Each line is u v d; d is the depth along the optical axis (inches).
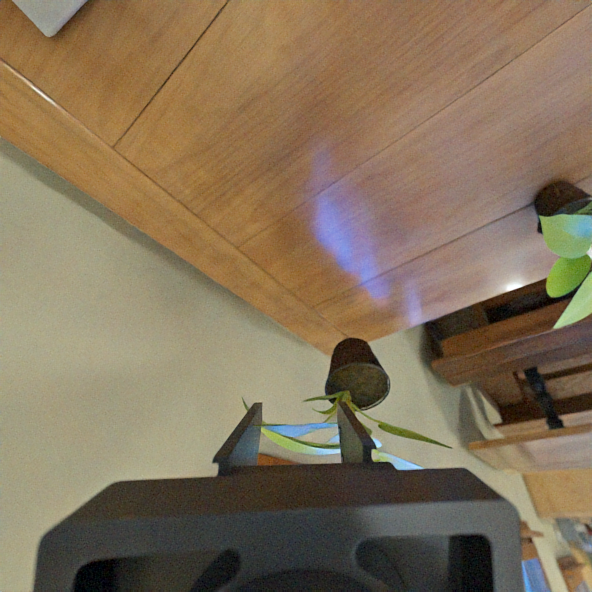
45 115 10.76
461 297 18.98
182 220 14.14
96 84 10.06
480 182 12.95
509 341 45.85
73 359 12.27
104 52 9.45
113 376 13.20
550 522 116.25
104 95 10.28
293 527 2.57
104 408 12.50
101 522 2.44
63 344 12.19
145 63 9.63
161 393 14.61
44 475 10.47
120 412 12.91
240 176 12.52
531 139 11.63
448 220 14.44
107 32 9.11
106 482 11.70
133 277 15.62
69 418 11.51
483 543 2.85
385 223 14.51
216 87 10.11
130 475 12.40
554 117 11.08
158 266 17.07
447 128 11.24
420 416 43.09
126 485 3.01
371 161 12.14
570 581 90.89
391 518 2.66
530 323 45.51
